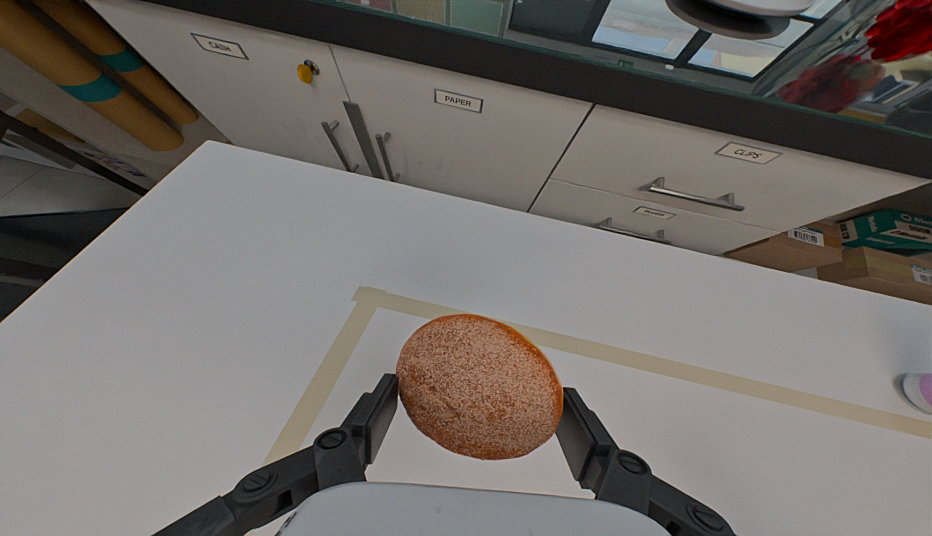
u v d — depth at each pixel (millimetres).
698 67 336
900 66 380
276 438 276
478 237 390
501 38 326
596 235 408
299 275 346
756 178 425
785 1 393
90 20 713
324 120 522
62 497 246
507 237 394
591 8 373
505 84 373
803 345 365
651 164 445
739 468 300
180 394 284
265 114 544
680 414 317
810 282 406
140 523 243
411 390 128
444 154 536
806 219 483
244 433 276
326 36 349
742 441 311
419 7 338
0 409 267
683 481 291
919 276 710
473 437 112
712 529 75
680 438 307
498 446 111
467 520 63
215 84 497
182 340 305
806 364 355
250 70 449
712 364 344
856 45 394
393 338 325
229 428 276
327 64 406
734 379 339
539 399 108
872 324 387
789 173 404
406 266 363
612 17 368
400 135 514
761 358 353
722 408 324
